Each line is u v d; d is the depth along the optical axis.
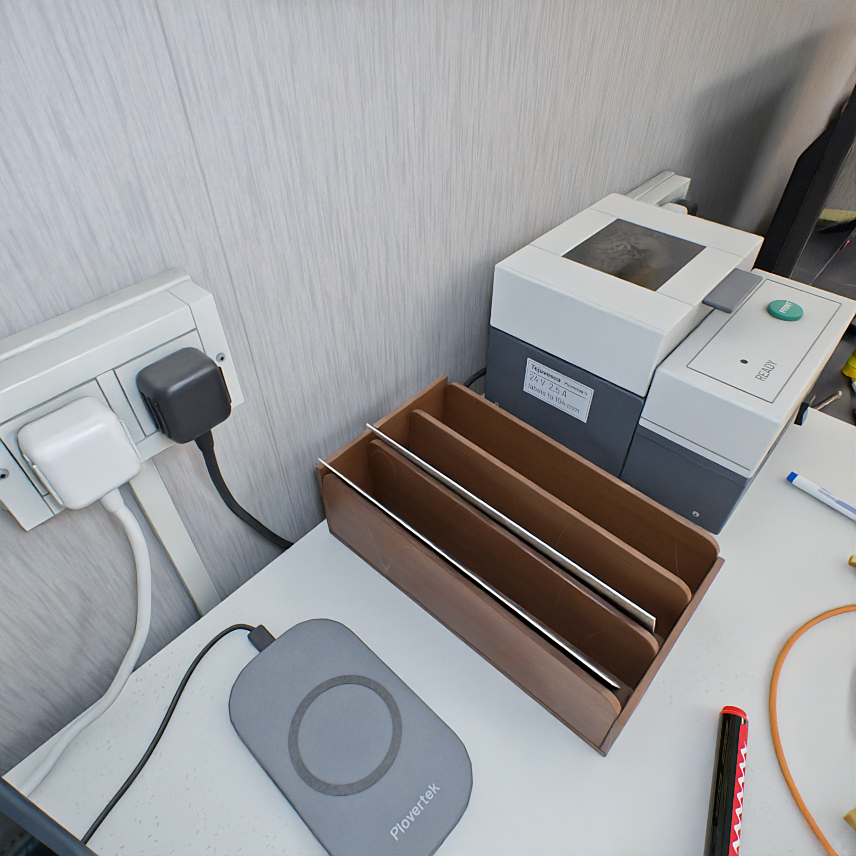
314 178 0.342
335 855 0.292
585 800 0.318
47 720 0.381
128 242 0.279
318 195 0.350
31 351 0.252
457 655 0.376
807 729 0.344
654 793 0.320
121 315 0.272
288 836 0.306
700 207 0.919
